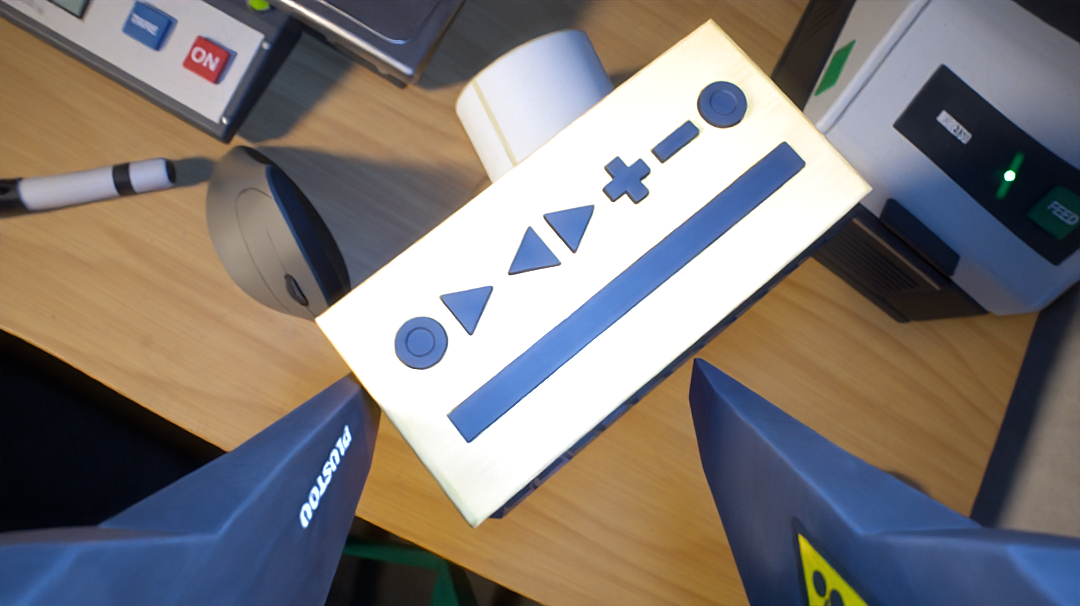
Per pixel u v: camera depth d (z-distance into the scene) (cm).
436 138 39.2
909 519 7.2
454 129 39.5
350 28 32.6
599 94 32.7
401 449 37.2
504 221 11.2
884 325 45.8
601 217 11.2
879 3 32.6
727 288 11.0
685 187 11.3
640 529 40.3
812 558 8.1
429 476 37.5
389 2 33.2
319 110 37.6
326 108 37.7
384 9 33.1
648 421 40.9
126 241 34.6
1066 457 56.6
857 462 8.6
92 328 33.8
